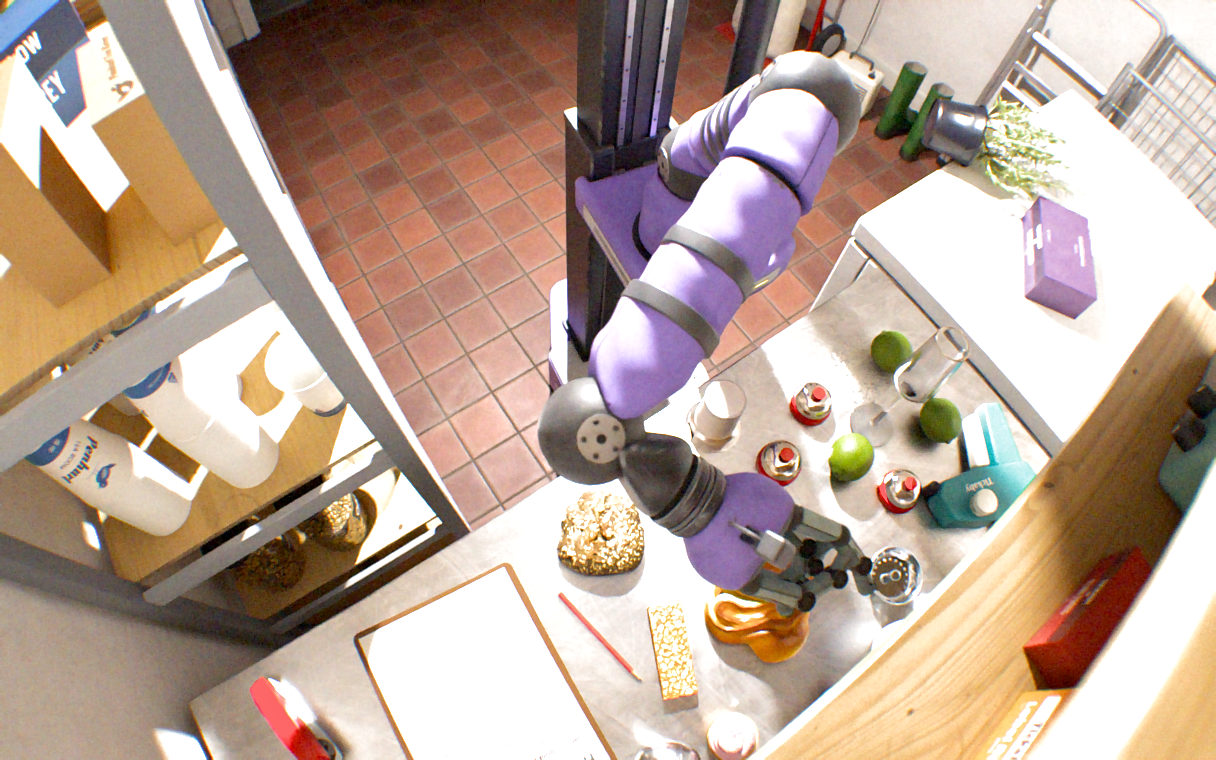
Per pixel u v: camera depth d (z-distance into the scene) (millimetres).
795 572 506
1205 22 1388
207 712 656
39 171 329
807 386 902
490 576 778
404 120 2394
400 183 2232
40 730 392
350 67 2550
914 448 903
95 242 400
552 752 681
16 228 327
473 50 2630
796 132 453
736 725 666
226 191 359
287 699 661
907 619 407
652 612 761
